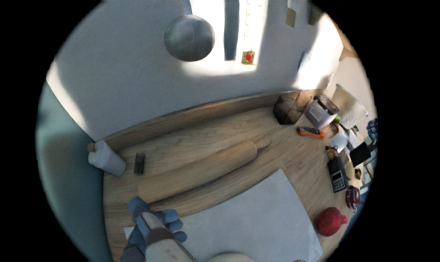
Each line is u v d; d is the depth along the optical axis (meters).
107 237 0.112
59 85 0.067
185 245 0.127
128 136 0.255
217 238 0.137
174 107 0.274
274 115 0.358
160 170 0.239
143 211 0.055
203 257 0.112
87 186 0.142
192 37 0.099
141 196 0.158
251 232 0.138
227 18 0.132
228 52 0.201
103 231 0.117
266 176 0.223
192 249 0.123
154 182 0.173
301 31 0.156
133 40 0.114
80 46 0.057
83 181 0.135
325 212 0.108
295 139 0.287
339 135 0.220
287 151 0.261
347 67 0.257
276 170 0.230
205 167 0.193
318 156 0.239
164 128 0.291
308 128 0.295
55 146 0.073
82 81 0.106
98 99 0.157
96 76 0.122
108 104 0.180
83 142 0.169
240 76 0.267
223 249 0.122
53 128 0.070
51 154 0.059
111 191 0.192
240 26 0.151
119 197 0.157
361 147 0.124
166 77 0.203
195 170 0.189
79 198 0.102
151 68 0.174
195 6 0.101
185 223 0.155
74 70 0.078
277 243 0.113
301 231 0.114
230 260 0.091
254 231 0.139
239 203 0.177
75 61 0.069
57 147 0.079
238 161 0.206
